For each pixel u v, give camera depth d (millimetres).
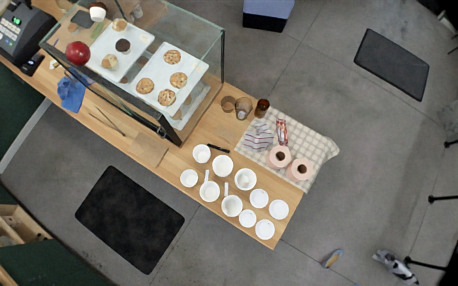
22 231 1850
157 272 1892
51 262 1520
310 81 2314
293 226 1965
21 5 1267
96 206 2014
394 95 2275
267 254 1910
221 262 1899
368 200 2007
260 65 2365
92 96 1302
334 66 2357
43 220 1990
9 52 1247
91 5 823
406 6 2600
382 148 2128
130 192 2044
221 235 1954
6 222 1593
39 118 2243
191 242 1942
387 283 1814
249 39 2448
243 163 1193
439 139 2143
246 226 1110
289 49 2412
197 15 2540
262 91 2290
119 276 1871
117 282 1858
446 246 1864
